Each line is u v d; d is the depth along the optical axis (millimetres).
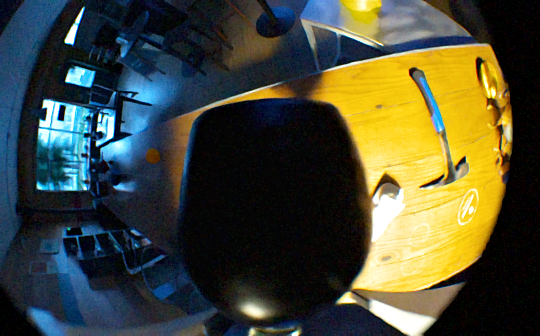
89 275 1097
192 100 2271
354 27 406
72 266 1137
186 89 2392
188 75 2392
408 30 275
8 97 1116
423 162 200
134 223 907
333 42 1249
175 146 688
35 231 1405
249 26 1855
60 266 973
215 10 2315
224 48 2050
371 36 370
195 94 2251
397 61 254
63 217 2562
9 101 1185
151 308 951
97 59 4030
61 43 2962
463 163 104
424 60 199
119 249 1823
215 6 2338
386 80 276
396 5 286
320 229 58
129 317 703
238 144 89
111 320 551
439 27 172
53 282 579
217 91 2013
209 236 70
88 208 3033
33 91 2300
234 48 1948
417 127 220
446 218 113
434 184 163
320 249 54
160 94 2853
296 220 62
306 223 61
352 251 52
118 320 595
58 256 1167
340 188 67
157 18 2216
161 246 699
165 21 2334
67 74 3369
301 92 409
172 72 2719
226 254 63
